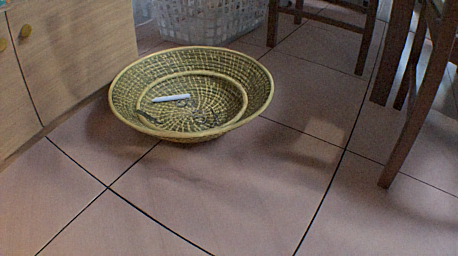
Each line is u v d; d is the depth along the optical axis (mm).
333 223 577
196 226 580
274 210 610
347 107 895
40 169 682
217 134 639
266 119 845
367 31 932
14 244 498
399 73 1101
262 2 1314
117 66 871
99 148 751
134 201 624
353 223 573
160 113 866
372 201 614
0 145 583
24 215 564
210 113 850
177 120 830
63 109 745
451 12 340
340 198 627
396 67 797
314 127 819
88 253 514
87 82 790
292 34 1346
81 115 863
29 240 514
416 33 705
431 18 509
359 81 1025
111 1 741
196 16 1080
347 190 644
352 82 1017
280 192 647
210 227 579
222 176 684
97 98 929
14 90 579
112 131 804
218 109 869
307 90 965
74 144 761
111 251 524
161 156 732
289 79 1017
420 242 510
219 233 568
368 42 955
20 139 639
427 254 482
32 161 703
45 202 602
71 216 580
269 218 595
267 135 793
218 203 626
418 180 653
